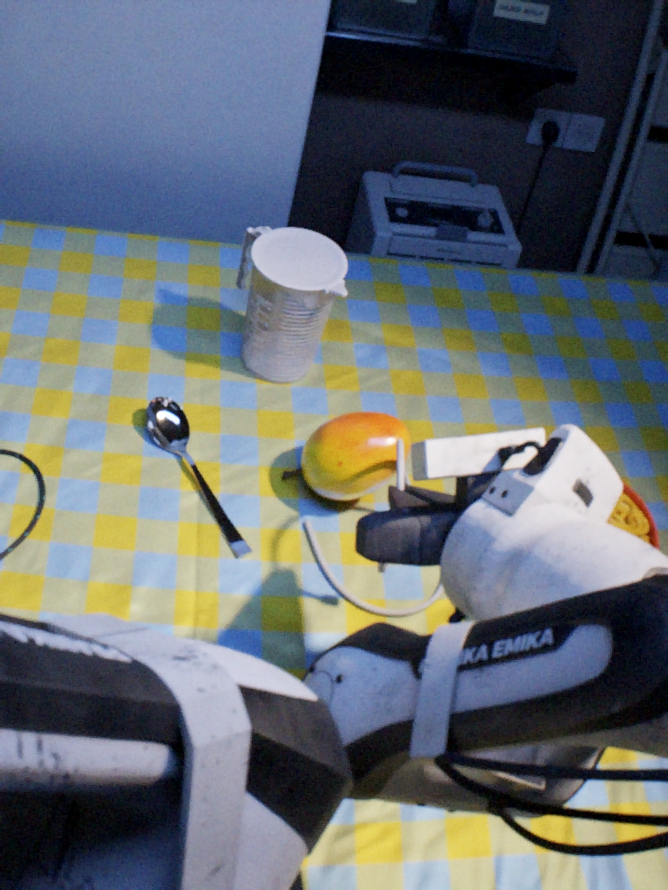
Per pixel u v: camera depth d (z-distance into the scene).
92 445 0.909
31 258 1.131
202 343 1.034
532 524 0.487
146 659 0.221
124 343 1.027
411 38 1.625
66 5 1.129
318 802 0.225
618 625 0.299
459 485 0.591
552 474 0.523
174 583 0.786
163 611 0.762
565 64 1.612
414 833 0.585
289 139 1.201
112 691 0.193
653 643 0.280
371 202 1.864
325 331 1.061
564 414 0.965
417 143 1.973
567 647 0.317
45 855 0.213
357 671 0.420
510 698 0.328
